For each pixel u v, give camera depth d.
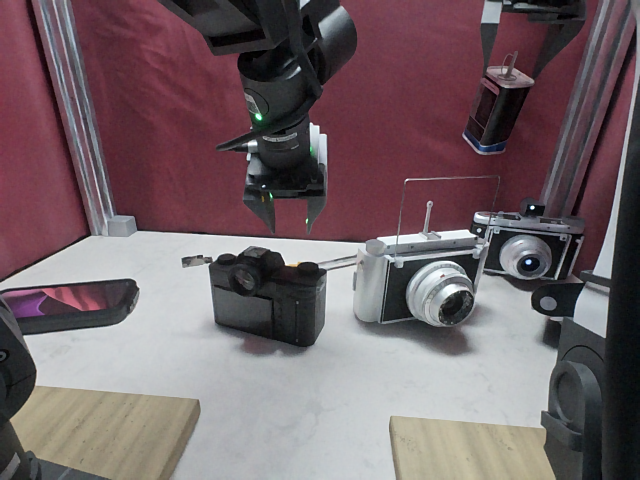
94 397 0.295
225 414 0.301
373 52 0.561
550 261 0.504
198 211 0.705
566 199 0.586
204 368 0.353
